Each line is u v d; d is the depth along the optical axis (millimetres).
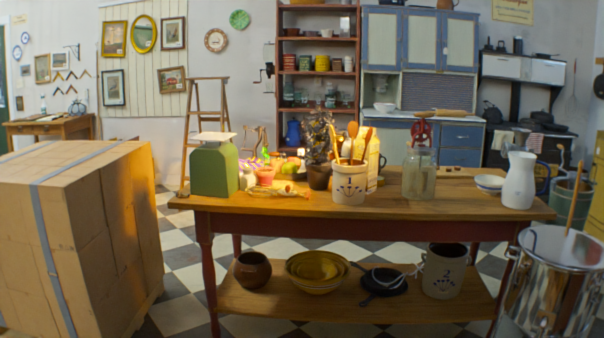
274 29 3612
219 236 2921
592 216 2683
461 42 3112
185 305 2035
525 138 1661
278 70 3390
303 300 1759
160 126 3994
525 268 1073
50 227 1264
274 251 2702
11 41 3949
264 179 1651
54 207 1239
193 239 2856
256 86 3774
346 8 3261
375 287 1840
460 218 1363
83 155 1664
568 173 1753
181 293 2149
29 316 1412
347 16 3303
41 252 1300
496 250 2600
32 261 1318
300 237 1524
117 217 1610
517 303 1109
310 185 1635
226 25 3650
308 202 1493
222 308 1682
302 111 3442
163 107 3924
